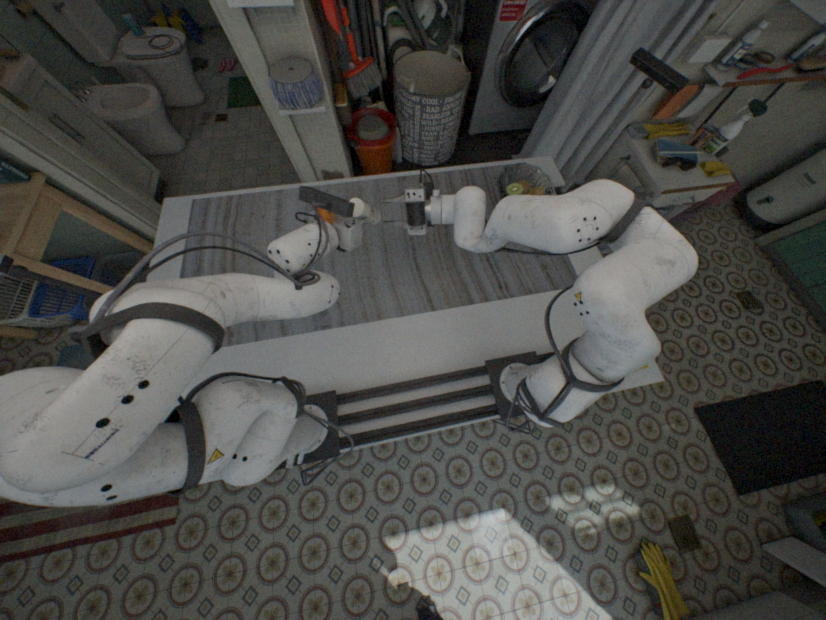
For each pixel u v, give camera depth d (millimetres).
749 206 2080
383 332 883
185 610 1167
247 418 405
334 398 767
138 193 1375
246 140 2252
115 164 1625
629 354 323
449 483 1386
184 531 1268
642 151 1325
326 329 878
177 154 2160
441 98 1245
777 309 1855
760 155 1842
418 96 1241
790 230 1884
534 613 1211
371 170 1499
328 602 1196
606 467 1444
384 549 1274
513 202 431
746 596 1265
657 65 697
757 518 1385
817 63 1093
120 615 1152
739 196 2249
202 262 951
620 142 1423
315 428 680
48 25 1743
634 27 966
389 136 1313
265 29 793
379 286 945
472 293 950
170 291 280
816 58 1108
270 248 475
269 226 1020
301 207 1061
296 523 1297
